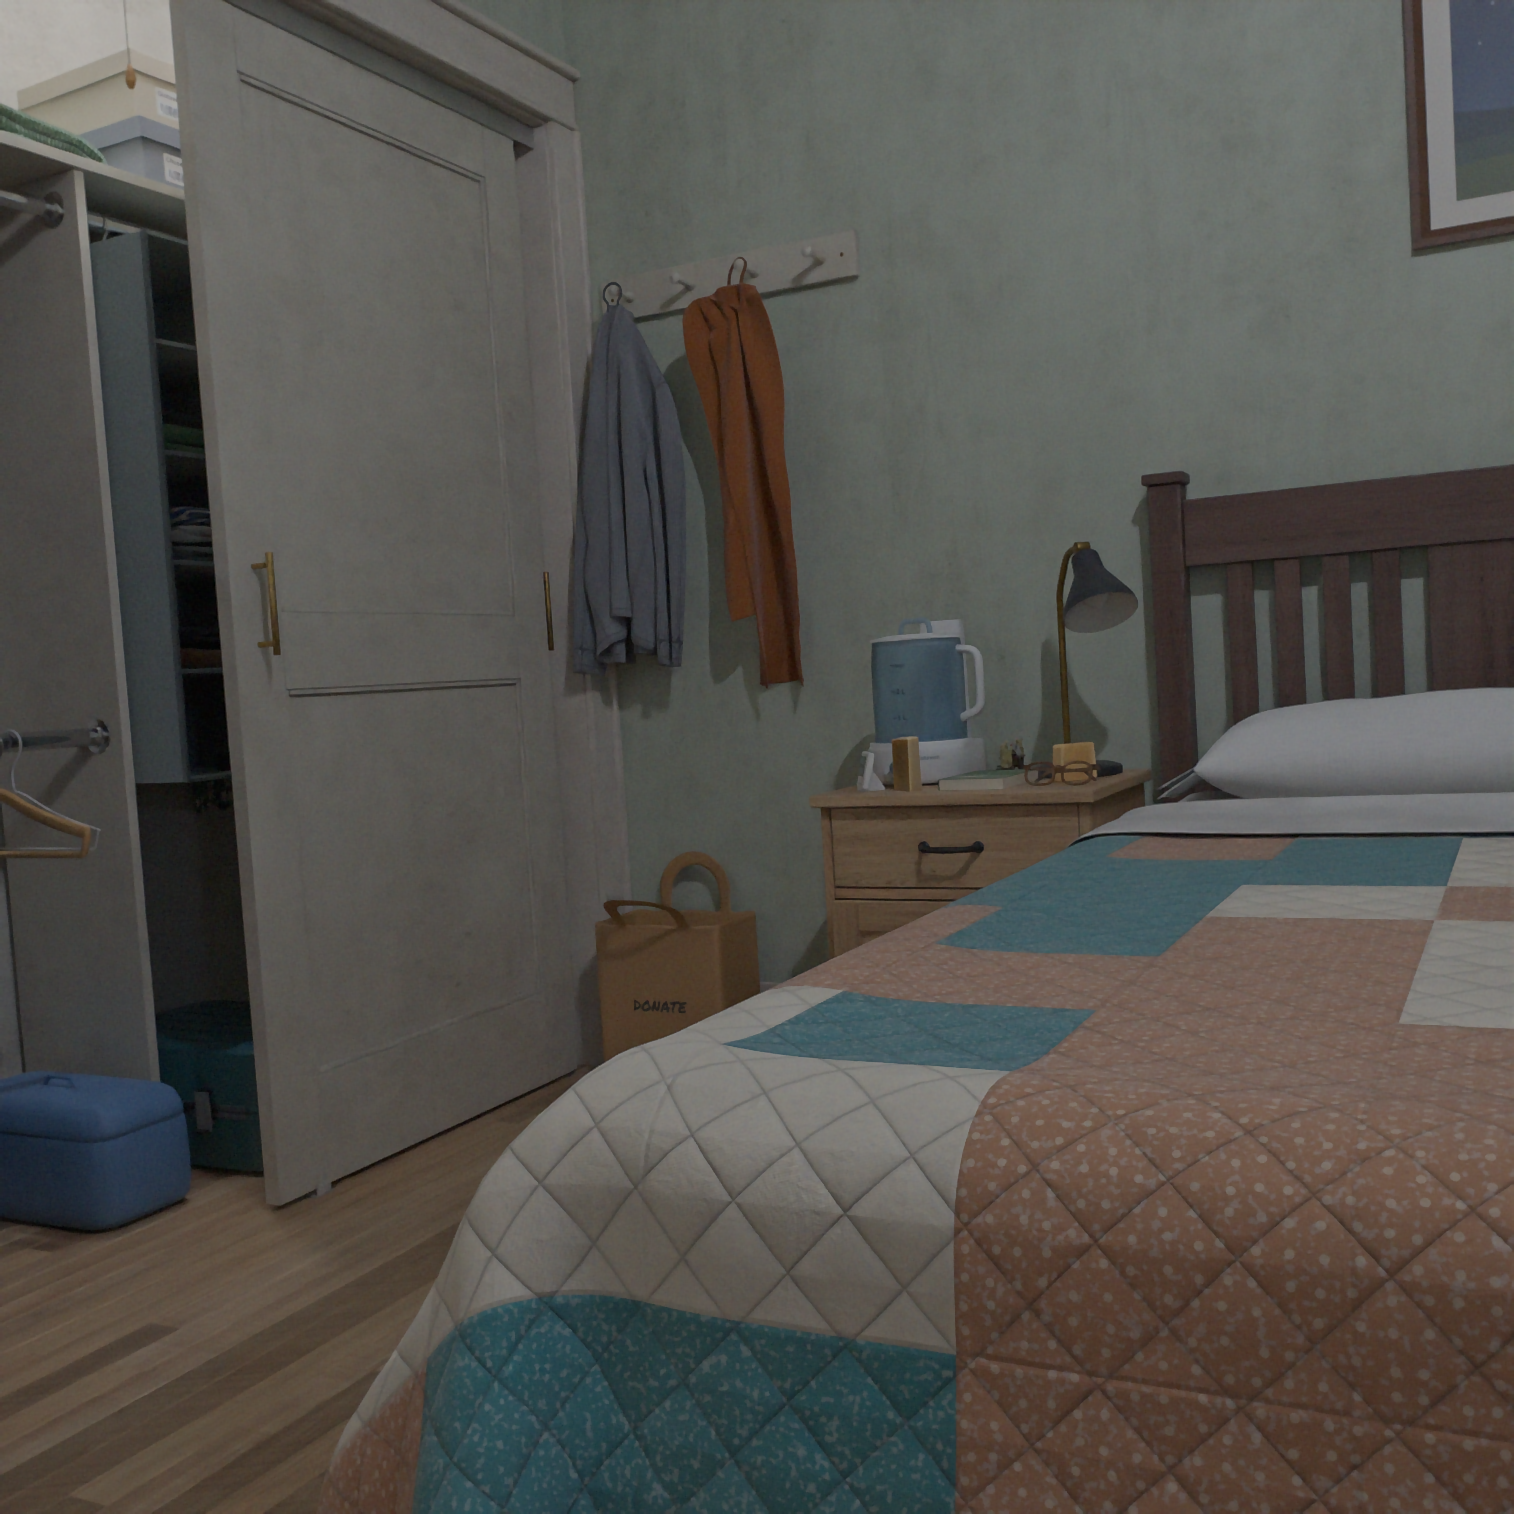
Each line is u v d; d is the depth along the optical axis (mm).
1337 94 2593
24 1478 1667
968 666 2972
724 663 3220
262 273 2535
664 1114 876
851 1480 785
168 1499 1603
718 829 3257
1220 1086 810
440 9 2877
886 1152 804
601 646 3167
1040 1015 1027
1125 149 2761
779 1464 803
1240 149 2671
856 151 2997
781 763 3176
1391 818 1952
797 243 3049
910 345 2977
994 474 2919
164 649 2640
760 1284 818
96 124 2796
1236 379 2703
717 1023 1030
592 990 3317
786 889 3193
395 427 2821
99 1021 2738
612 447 3157
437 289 2943
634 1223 865
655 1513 837
